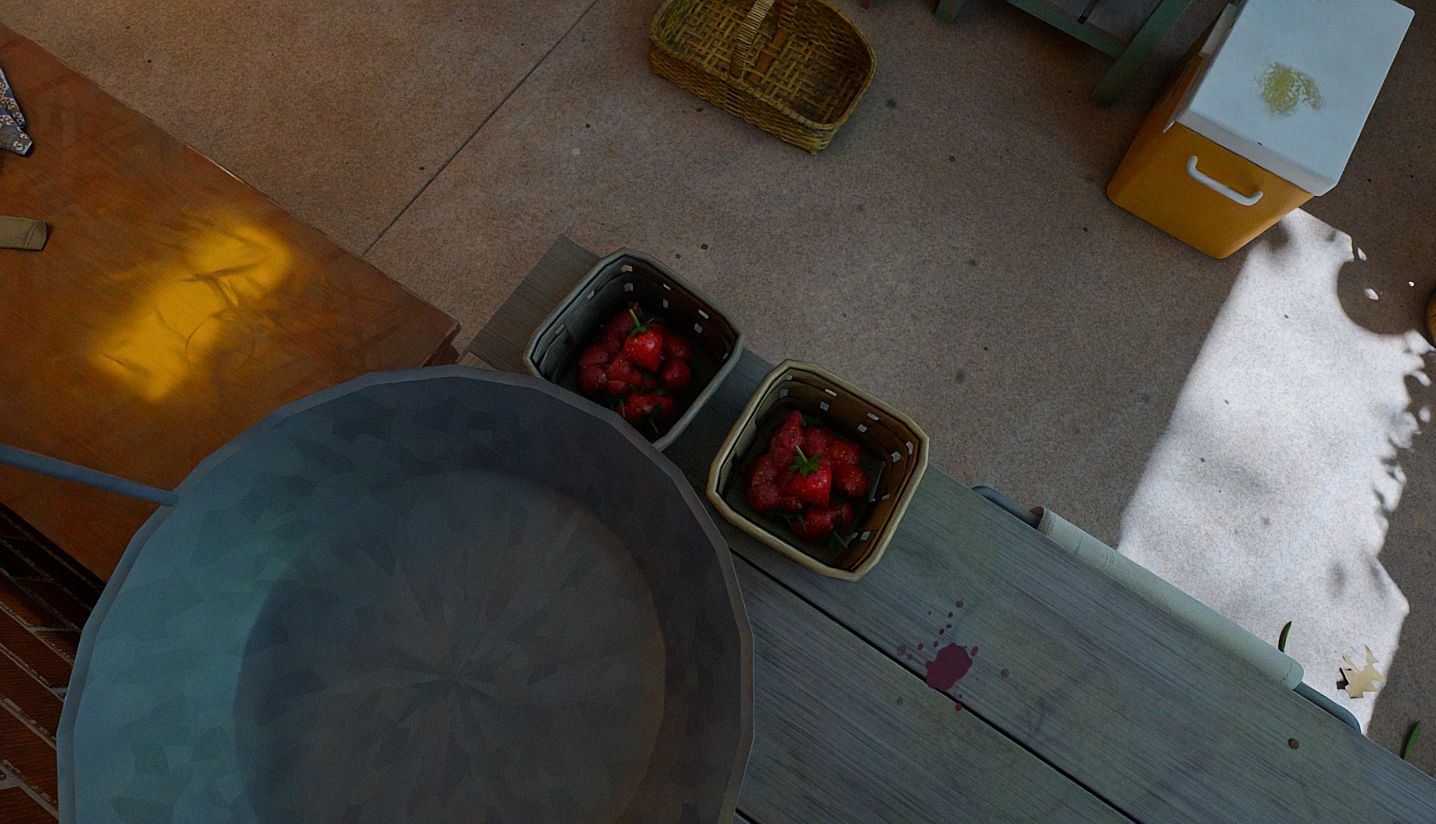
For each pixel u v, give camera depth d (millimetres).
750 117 1663
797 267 1588
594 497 389
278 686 367
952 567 620
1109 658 604
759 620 601
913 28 1791
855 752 575
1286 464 1503
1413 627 1417
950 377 1528
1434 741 1357
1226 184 1473
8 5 1700
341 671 370
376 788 355
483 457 394
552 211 1603
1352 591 1432
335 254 1007
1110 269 1619
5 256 986
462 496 398
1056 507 1457
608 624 382
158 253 996
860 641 600
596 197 1617
